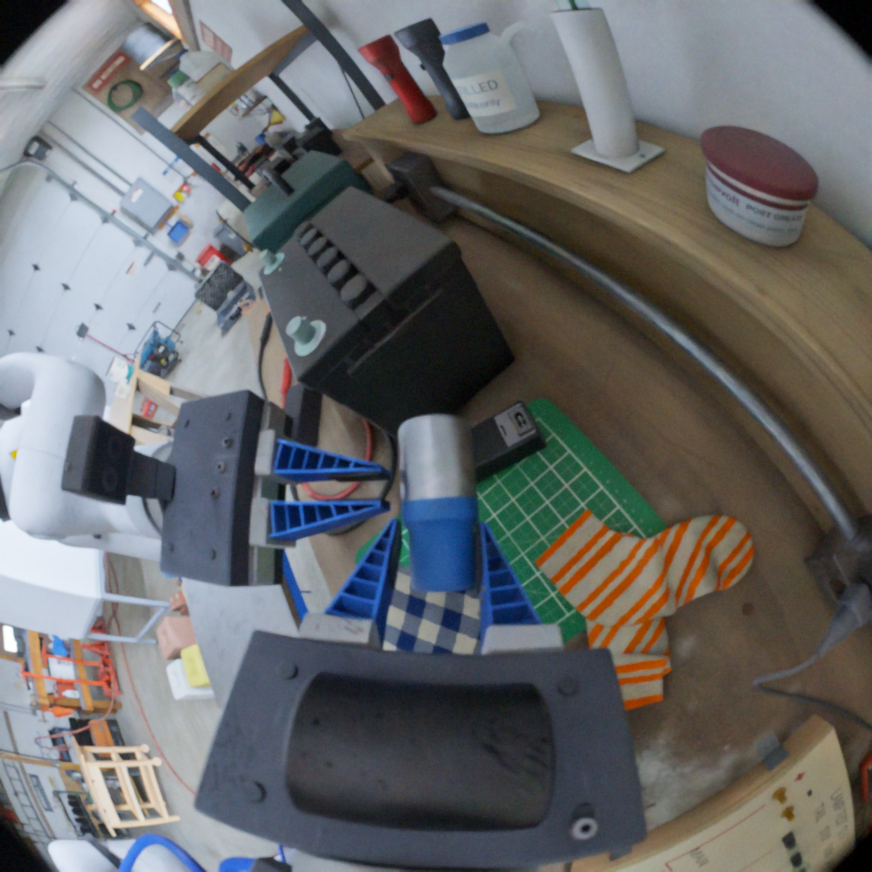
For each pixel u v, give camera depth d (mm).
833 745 83
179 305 3788
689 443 307
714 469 287
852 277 110
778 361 183
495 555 163
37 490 136
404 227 291
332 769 53
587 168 239
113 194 2228
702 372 299
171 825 1431
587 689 84
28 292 2074
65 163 1441
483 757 56
